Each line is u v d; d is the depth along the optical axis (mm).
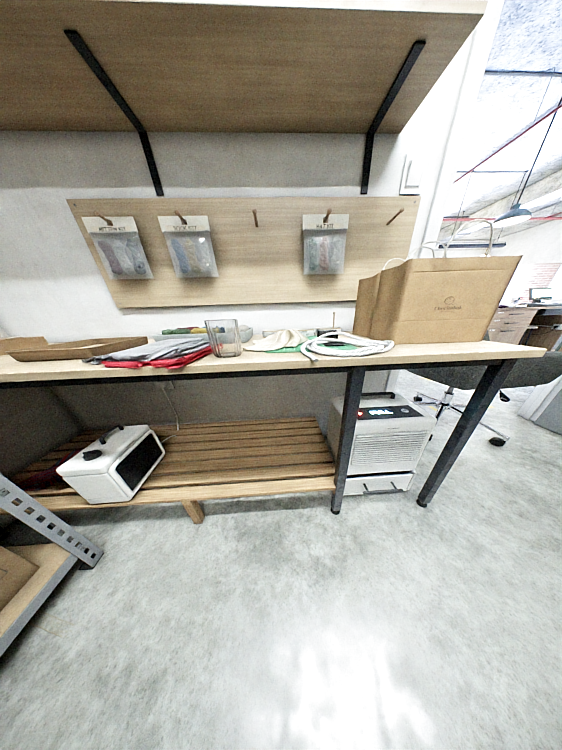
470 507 725
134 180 565
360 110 483
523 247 5112
